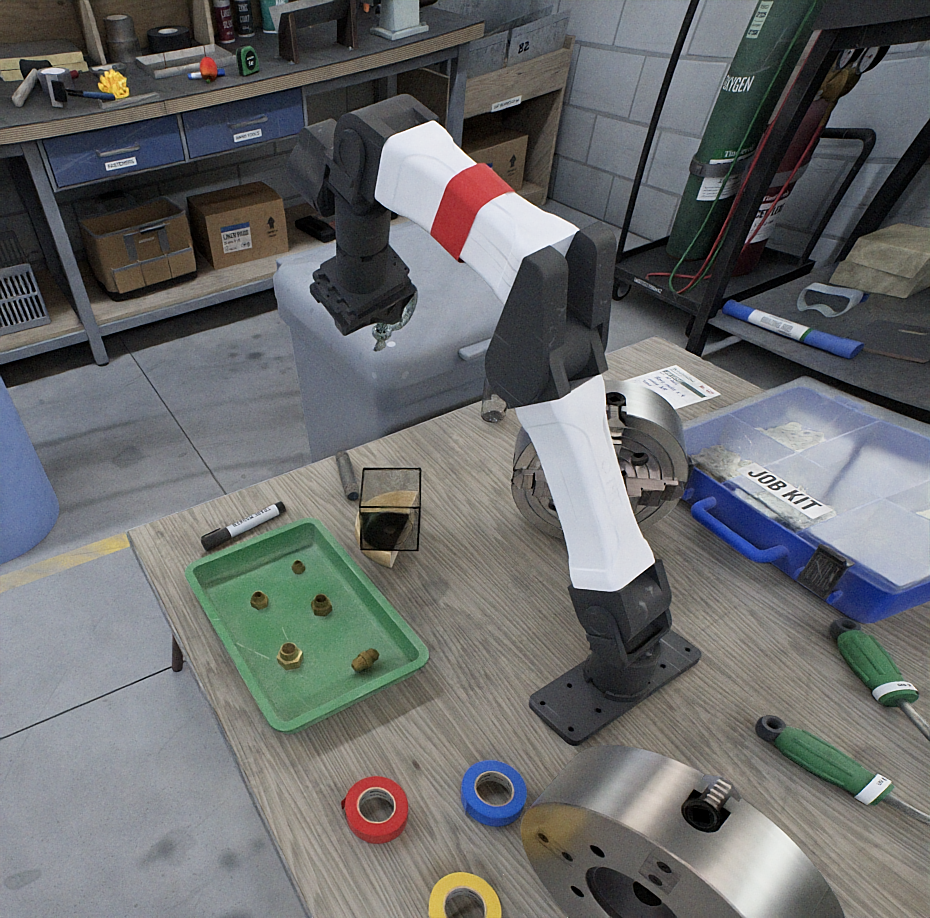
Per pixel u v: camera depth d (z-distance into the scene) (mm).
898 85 2577
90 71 2770
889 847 659
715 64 2963
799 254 2879
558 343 593
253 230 3103
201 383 2853
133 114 2464
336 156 662
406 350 1186
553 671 809
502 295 602
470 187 594
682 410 1131
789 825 673
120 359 3032
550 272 551
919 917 624
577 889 593
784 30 2473
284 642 862
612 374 1217
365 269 765
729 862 462
